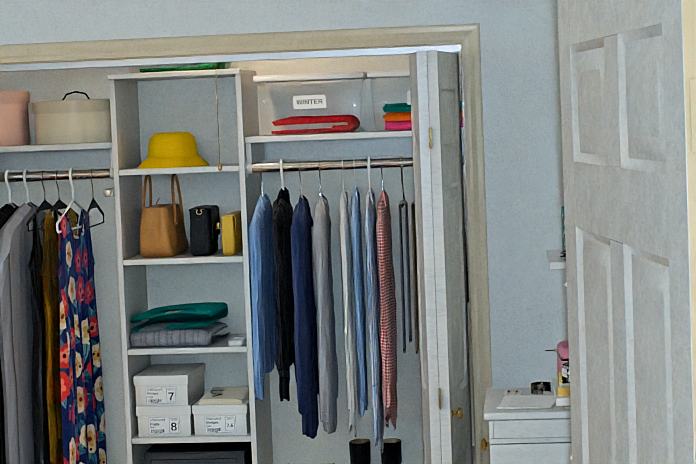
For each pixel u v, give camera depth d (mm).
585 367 2958
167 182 6419
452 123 5408
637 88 2429
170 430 6130
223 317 6340
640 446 2509
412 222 5913
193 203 6415
